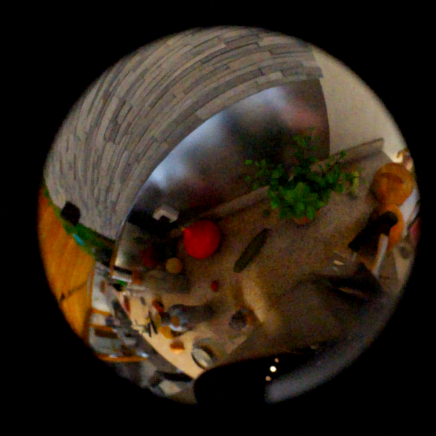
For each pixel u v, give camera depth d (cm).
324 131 19.0
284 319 6.1
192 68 7.5
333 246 22.2
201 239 36.7
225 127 21.1
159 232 60.2
